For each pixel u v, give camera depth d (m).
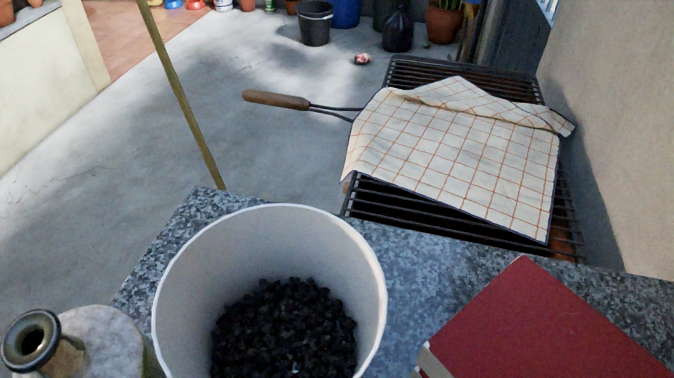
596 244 0.500
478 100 0.655
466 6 1.995
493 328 0.215
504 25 1.634
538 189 0.502
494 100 0.656
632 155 0.444
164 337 0.184
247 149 1.786
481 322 0.218
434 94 0.682
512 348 0.205
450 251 0.320
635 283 0.292
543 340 0.208
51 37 1.776
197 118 1.979
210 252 0.232
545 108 0.646
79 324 0.184
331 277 0.263
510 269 0.246
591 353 0.200
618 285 0.291
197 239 0.220
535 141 0.581
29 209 1.494
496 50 1.726
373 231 0.336
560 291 0.233
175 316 0.204
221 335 0.254
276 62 2.454
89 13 3.345
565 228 0.453
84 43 2.006
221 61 2.472
